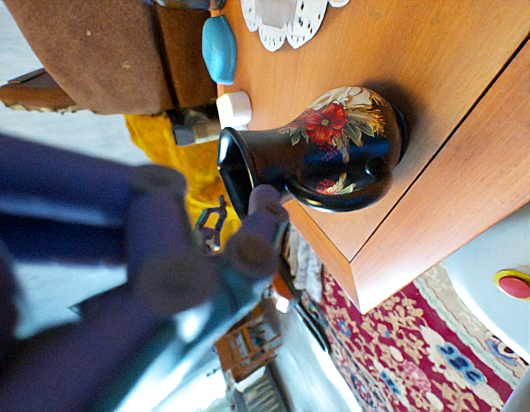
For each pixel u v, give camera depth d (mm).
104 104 716
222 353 2515
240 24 346
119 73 658
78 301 2044
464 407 700
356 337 1147
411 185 180
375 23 163
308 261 1309
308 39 222
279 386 3883
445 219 160
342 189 158
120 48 614
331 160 141
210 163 784
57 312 1999
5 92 695
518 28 105
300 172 137
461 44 125
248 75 373
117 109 741
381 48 165
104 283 2066
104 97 695
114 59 629
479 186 136
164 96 758
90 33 574
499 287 323
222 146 154
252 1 290
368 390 1199
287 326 2283
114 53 619
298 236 1305
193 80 760
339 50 198
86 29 565
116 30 584
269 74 314
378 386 1100
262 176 120
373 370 1097
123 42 606
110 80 665
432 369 768
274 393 3727
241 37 355
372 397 1183
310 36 218
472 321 599
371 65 176
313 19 208
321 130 141
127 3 554
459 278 373
